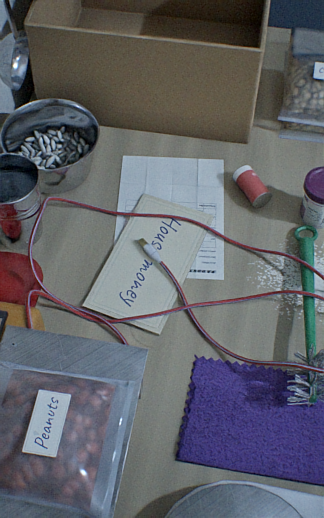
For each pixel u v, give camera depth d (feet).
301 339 2.501
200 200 2.841
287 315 2.555
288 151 2.997
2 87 2.911
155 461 2.255
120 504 2.179
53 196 2.853
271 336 2.507
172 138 3.034
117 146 3.006
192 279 2.638
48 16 2.956
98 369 2.168
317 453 2.254
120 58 2.747
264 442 2.273
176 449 2.277
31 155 2.893
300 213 2.778
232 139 3.004
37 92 2.967
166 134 3.046
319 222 2.731
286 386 2.392
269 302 2.584
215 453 2.251
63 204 2.831
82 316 2.534
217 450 2.256
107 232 2.755
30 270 2.622
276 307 2.573
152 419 2.333
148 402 2.366
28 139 2.922
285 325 2.532
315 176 2.659
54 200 2.842
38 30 2.701
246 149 3.001
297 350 2.477
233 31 3.396
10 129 2.835
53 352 2.199
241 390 2.384
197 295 2.599
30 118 2.899
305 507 2.106
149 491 2.202
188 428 2.299
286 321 2.541
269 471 2.224
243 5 3.331
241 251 2.709
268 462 2.236
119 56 2.740
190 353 2.468
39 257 2.688
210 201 2.838
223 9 3.367
